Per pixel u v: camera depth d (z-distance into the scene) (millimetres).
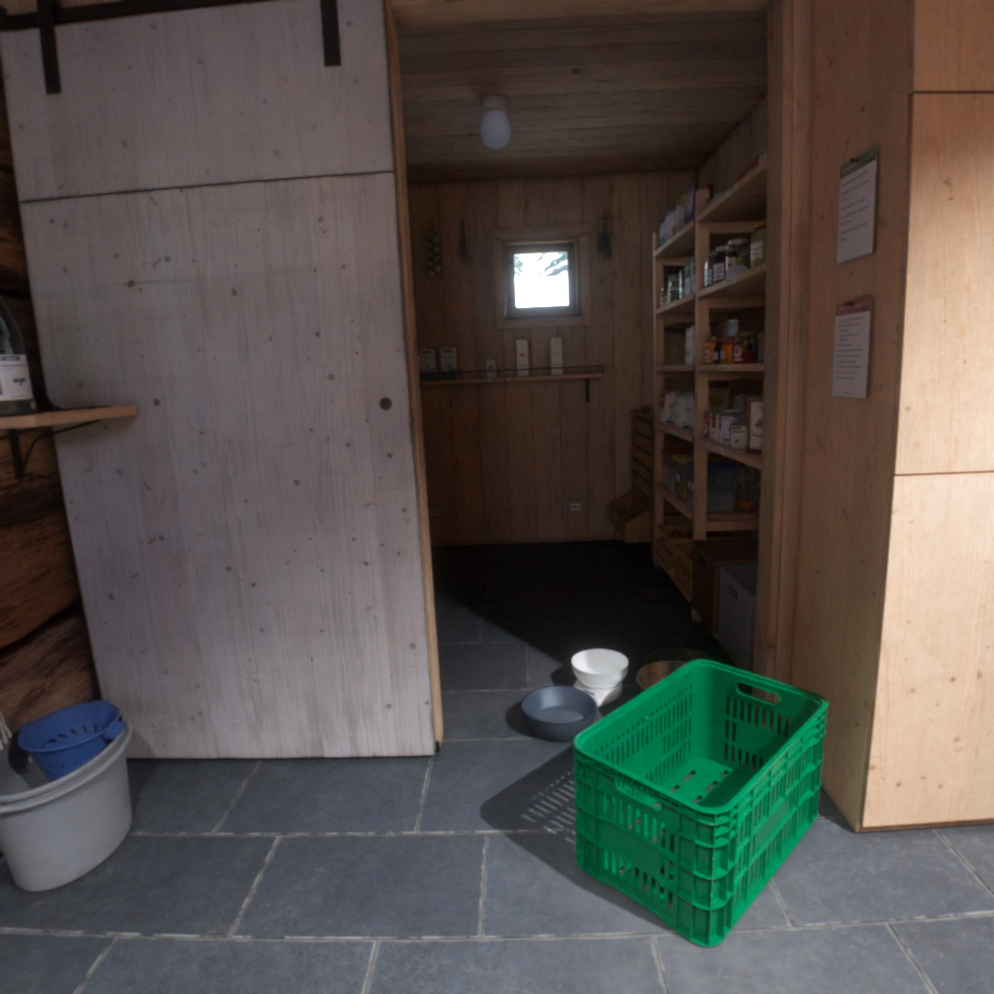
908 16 1104
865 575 1368
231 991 1109
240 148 1506
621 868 1371
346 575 1708
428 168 3391
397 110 1534
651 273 3721
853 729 1435
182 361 1608
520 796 1630
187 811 1612
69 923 1260
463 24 1970
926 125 1121
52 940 1217
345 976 1136
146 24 1454
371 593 1716
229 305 1578
